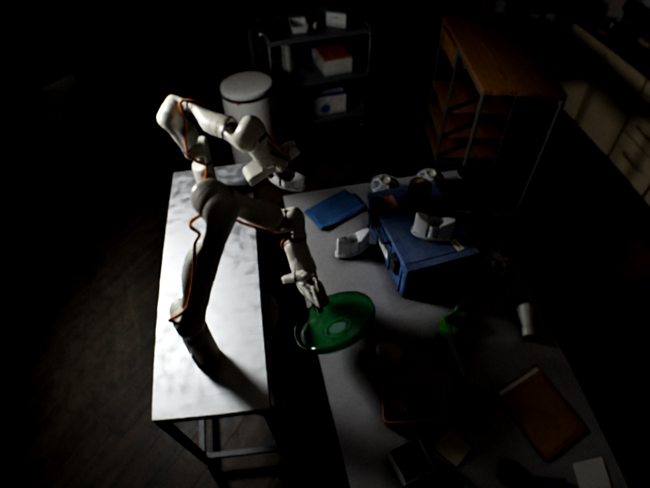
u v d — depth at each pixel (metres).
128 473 1.820
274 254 2.664
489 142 3.297
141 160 3.263
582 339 2.267
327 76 3.079
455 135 3.031
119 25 4.805
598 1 3.433
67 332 2.292
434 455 1.131
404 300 1.460
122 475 1.812
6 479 1.738
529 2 2.851
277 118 3.153
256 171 1.367
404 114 3.632
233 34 3.567
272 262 2.625
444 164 3.208
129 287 2.501
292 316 2.388
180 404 1.338
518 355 1.321
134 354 2.222
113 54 4.554
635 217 2.884
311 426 1.999
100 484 1.775
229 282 1.649
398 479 1.092
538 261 2.626
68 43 3.359
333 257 1.577
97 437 1.921
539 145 3.398
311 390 2.116
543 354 1.320
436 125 3.112
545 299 2.444
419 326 1.396
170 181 3.098
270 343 2.137
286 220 1.226
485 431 1.169
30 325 2.311
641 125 2.739
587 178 3.148
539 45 3.203
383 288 1.491
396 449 1.112
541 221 2.846
